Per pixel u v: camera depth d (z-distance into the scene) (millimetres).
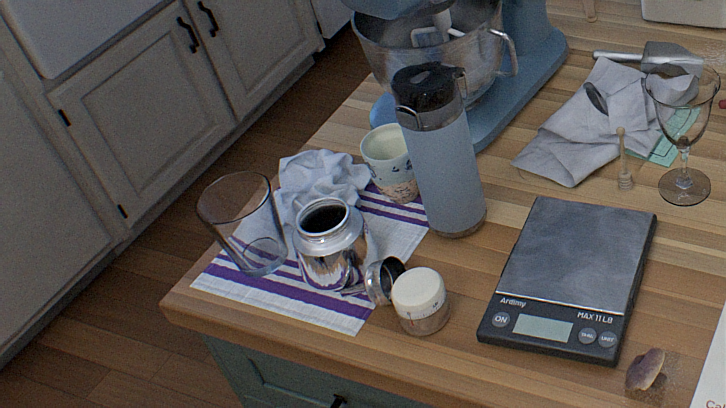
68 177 2043
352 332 1006
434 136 995
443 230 1097
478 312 1019
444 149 1012
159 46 2235
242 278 1083
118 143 2158
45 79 1961
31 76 1927
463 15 1330
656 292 1026
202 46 2396
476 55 1169
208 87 2415
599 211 1101
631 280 1008
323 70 2960
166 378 2001
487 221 1137
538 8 1377
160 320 2138
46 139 1977
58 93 1977
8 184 1901
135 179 2229
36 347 2095
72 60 1977
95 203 2141
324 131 1309
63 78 2004
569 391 927
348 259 1035
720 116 1279
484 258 1085
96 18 2019
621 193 1163
